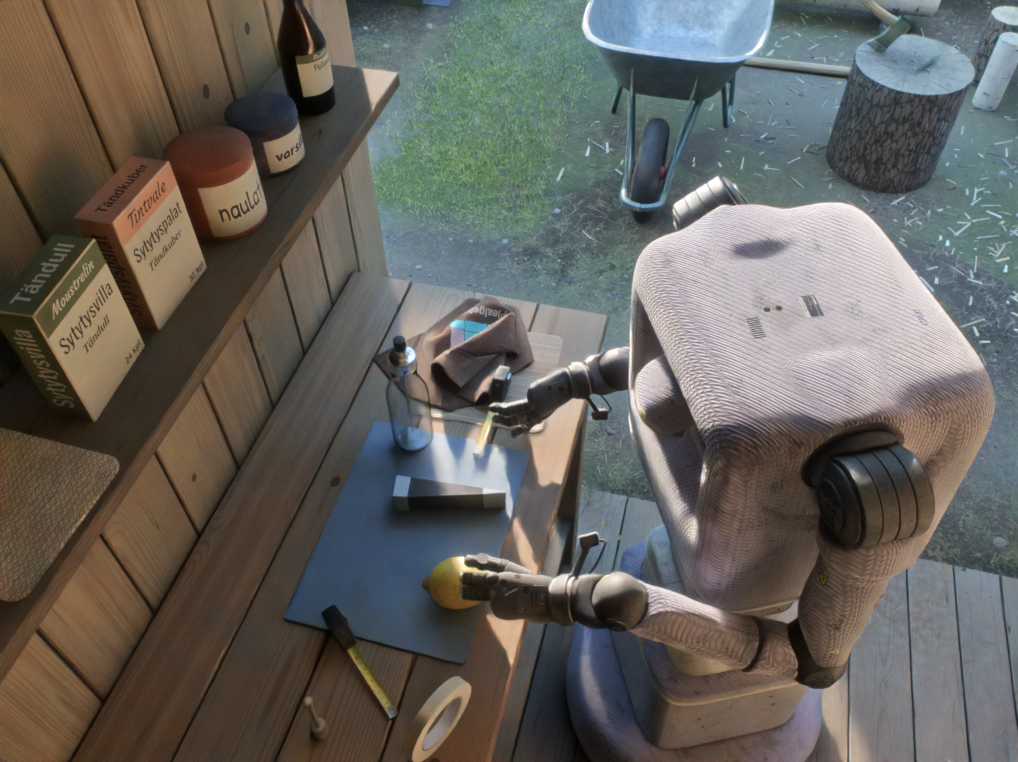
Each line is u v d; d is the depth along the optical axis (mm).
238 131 1043
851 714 2016
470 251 3144
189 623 1275
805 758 1851
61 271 802
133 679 1219
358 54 4117
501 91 3876
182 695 1203
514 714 1805
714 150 3551
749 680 1610
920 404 986
